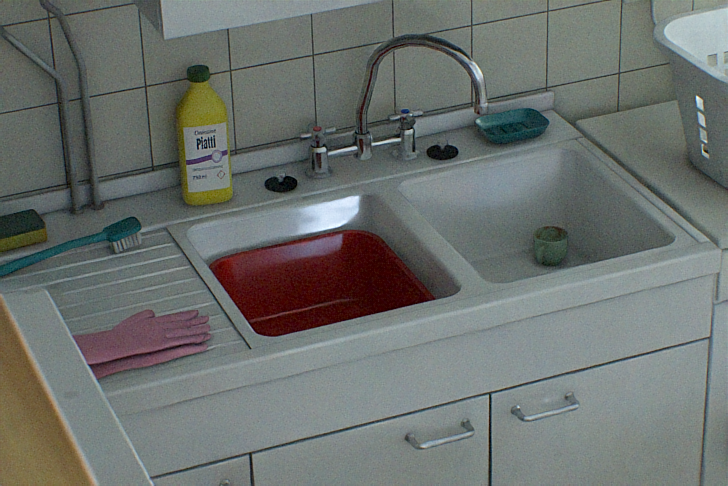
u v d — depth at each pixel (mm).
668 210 3281
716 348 3317
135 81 3312
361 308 3386
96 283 3140
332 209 3380
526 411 3180
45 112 3275
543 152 3498
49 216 3332
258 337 2972
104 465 1239
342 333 2969
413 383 3069
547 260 3482
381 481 3130
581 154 3483
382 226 3367
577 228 3530
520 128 3562
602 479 3308
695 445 3355
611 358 3200
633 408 3264
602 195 3423
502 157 3481
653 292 3173
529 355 3133
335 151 3425
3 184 3303
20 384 724
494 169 3472
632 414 3269
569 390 3195
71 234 3273
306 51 3409
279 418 3002
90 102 3298
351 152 3437
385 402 3065
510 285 3086
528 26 3558
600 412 3241
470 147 3513
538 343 3129
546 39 3585
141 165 3385
